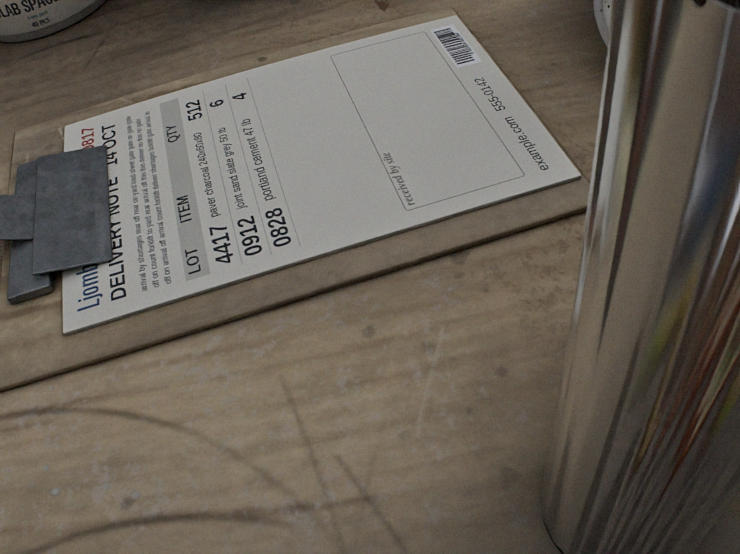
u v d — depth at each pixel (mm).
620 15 87
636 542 166
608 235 109
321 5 419
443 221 288
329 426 239
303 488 225
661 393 118
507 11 393
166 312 273
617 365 123
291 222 294
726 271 92
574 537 185
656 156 89
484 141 313
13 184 337
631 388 123
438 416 236
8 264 301
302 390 249
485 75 345
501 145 310
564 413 158
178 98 362
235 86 363
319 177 310
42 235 297
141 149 338
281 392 249
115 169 331
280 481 227
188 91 365
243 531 217
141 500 227
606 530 168
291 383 251
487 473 221
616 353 121
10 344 271
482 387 242
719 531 199
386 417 238
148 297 276
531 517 210
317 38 395
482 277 272
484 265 276
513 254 278
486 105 330
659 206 93
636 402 124
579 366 139
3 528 224
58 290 287
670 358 110
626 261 106
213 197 309
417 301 268
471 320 260
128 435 244
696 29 73
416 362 251
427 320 262
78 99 386
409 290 272
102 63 408
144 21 435
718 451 126
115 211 311
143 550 216
